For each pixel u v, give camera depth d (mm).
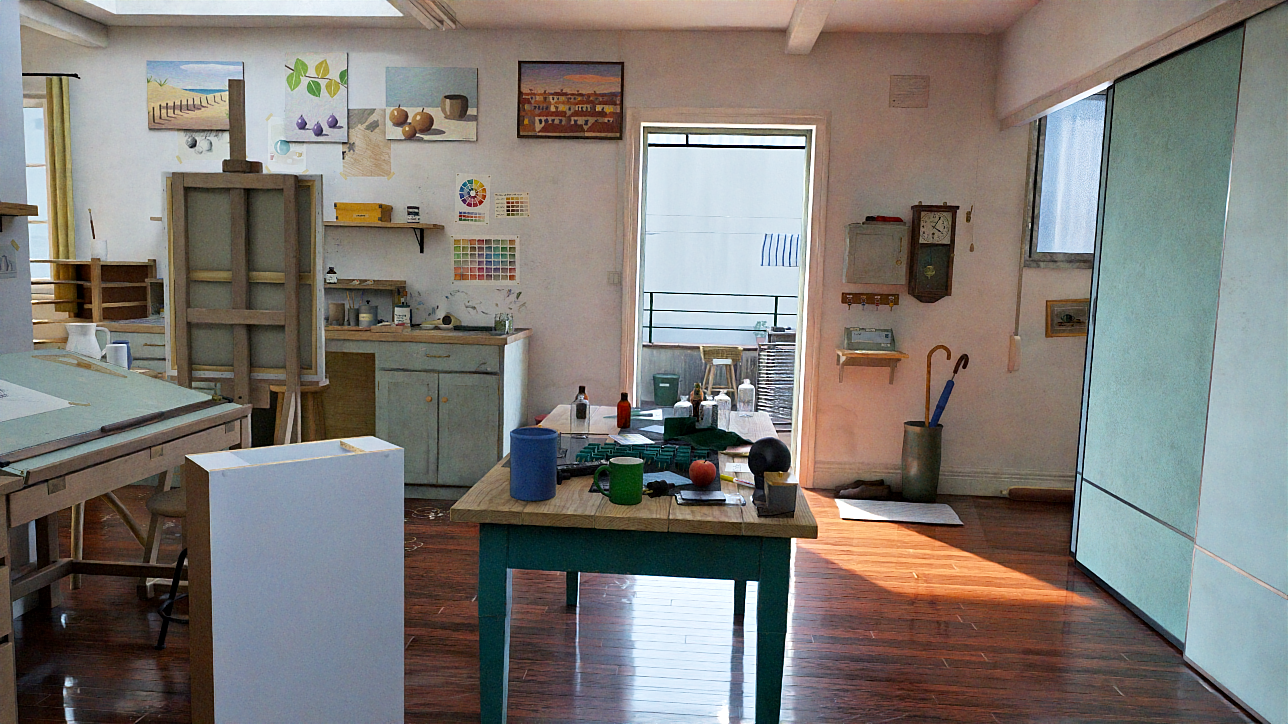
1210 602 2904
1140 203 3530
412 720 2518
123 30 5404
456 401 4741
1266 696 2606
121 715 2500
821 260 5204
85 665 2798
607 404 5416
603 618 3284
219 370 3588
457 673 2812
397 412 4772
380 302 5458
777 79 5144
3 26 3025
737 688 2764
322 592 2124
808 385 5297
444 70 5262
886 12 4686
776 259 8256
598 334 5376
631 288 5317
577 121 5225
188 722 2473
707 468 2176
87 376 2959
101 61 5434
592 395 5417
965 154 5108
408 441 4784
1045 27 4341
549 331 5397
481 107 5289
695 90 5185
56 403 2625
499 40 5241
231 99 3441
